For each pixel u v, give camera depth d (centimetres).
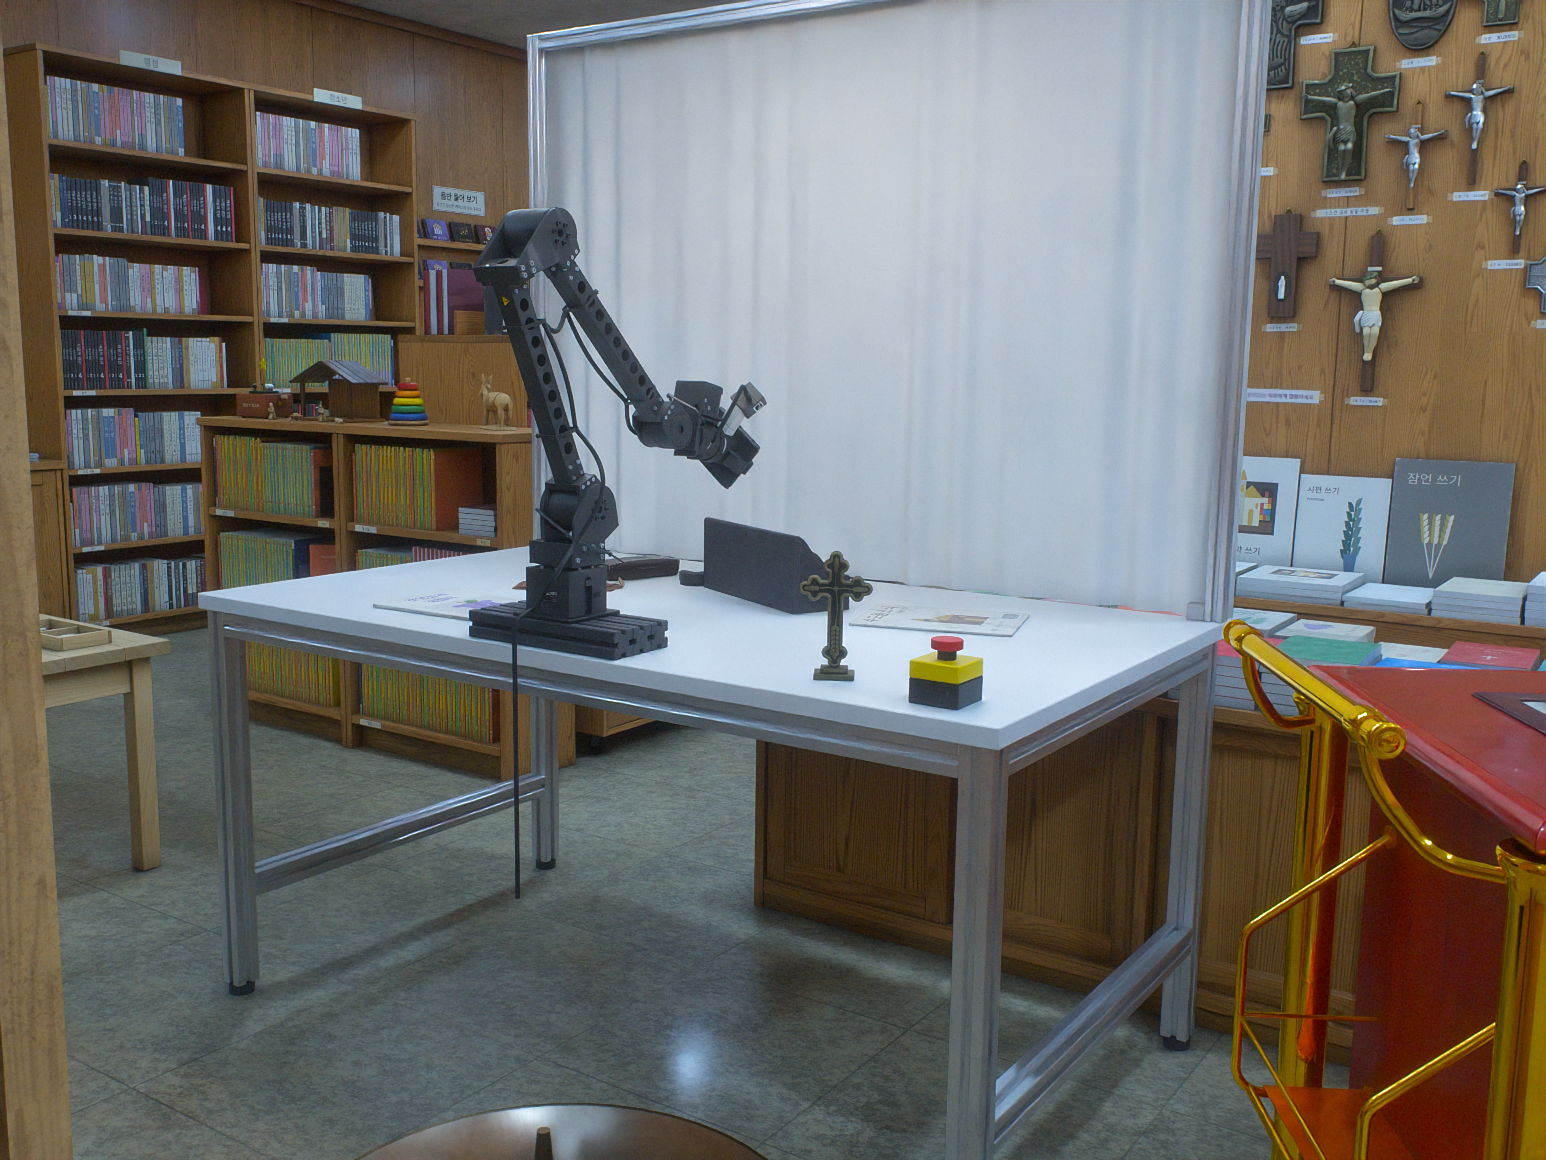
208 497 448.8
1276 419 306.3
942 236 258.9
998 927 172.4
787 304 280.3
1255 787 245.6
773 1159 208.8
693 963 275.9
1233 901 250.1
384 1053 239.0
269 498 434.9
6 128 54.1
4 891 56.9
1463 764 112.4
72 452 549.5
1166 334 237.2
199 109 608.8
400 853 334.7
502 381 415.7
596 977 269.2
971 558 263.4
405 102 701.5
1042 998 262.7
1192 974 241.6
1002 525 258.2
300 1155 208.4
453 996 260.5
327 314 640.4
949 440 262.7
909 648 209.7
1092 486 247.1
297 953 278.4
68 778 390.2
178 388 583.3
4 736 56.3
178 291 579.5
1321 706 114.7
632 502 305.8
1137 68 235.7
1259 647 133.4
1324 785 147.1
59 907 300.0
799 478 281.4
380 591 254.1
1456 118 280.4
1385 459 294.9
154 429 576.8
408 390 408.7
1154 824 254.5
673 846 341.8
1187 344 236.1
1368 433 296.2
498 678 211.7
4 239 54.5
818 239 272.9
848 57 265.4
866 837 289.2
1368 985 148.6
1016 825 272.3
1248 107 221.2
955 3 252.3
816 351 276.0
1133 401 243.6
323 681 430.5
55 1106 59.6
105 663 305.6
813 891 296.3
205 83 583.0
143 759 318.5
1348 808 237.2
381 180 681.6
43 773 57.8
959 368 258.6
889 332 266.9
